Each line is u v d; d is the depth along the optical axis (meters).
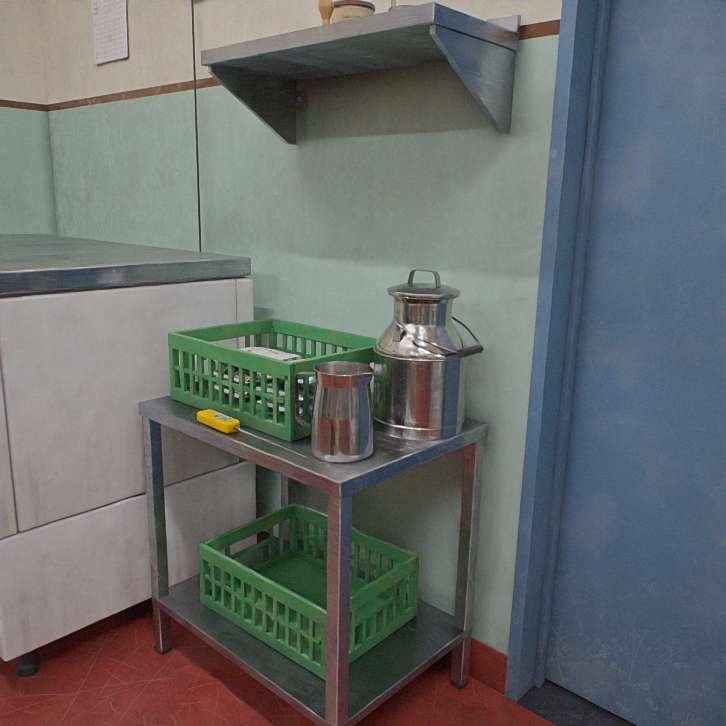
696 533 1.291
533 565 1.447
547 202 1.271
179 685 1.535
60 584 1.517
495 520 1.470
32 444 1.416
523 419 1.384
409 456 1.229
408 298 1.272
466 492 1.442
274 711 1.464
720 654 1.297
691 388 1.255
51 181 2.604
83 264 1.471
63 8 2.349
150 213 2.187
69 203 2.545
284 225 1.772
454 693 1.531
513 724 1.444
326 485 1.125
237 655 1.408
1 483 1.384
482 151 1.350
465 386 1.345
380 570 1.600
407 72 1.440
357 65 1.428
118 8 2.114
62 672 1.568
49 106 2.530
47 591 1.497
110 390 1.524
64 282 1.406
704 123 1.172
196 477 1.744
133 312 1.532
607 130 1.284
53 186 2.612
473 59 1.172
